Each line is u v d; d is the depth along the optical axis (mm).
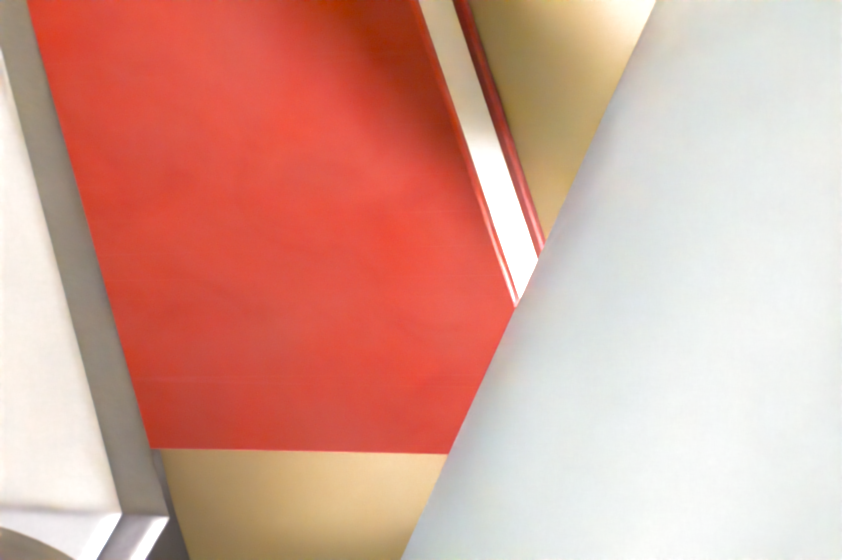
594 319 289
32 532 69
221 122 469
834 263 288
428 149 456
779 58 321
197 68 461
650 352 279
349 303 492
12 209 78
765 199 297
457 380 496
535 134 473
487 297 477
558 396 280
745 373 273
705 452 264
